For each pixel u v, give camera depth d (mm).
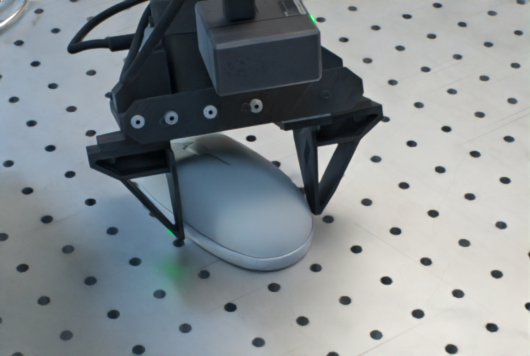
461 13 726
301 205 563
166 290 550
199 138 593
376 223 586
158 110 504
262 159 577
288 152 625
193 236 571
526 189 607
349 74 517
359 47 697
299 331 533
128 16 717
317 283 555
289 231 553
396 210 593
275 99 513
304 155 564
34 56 685
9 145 625
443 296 550
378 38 705
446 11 728
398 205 596
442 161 622
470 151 628
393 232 587
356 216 589
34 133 633
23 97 656
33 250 567
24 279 553
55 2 727
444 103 659
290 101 515
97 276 556
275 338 529
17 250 567
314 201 562
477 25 717
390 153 626
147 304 543
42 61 681
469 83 673
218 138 589
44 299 547
